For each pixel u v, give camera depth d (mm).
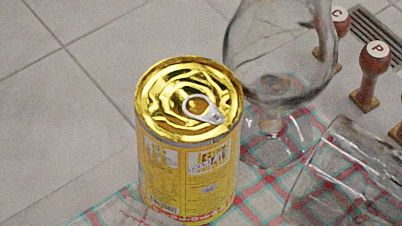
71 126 1813
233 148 592
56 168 1751
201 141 560
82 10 2009
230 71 594
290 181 672
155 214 641
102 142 1790
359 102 713
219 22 1992
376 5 2032
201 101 586
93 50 1937
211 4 2029
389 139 699
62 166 1754
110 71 1902
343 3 2034
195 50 1941
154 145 575
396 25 1995
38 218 651
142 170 620
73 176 1740
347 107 717
